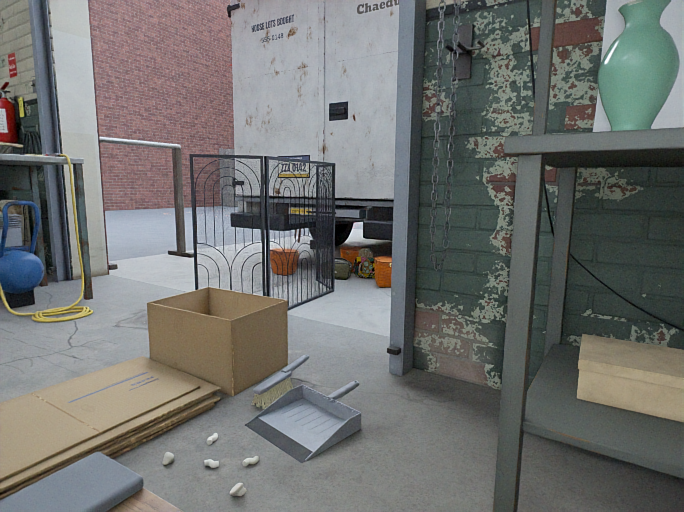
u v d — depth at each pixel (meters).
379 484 0.979
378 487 0.969
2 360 1.640
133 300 2.506
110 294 2.636
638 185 1.167
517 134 1.317
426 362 1.577
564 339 1.313
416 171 1.475
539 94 0.910
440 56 1.230
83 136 2.981
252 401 1.322
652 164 1.023
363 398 1.376
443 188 1.463
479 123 1.372
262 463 1.049
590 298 1.263
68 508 0.707
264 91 3.396
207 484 0.973
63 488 0.753
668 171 1.126
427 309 1.553
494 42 1.319
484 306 1.434
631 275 1.199
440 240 1.493
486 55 1.336
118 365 1.448
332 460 1.063
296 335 1.949
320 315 2.254
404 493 0.951
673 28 1.062
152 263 3.685
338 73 3.009
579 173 1.237
